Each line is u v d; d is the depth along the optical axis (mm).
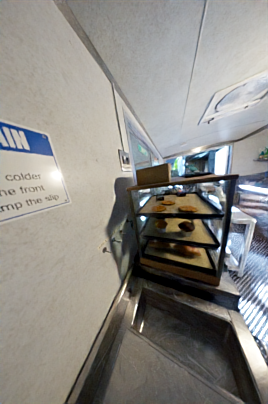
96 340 259
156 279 497
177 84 536
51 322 174
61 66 210
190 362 310
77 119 247
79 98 254
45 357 161
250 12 301
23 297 143
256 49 418
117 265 393
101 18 257
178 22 299
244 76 556
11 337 128
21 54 148
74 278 223
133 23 281
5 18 131
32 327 150
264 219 1393
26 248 151
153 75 457
